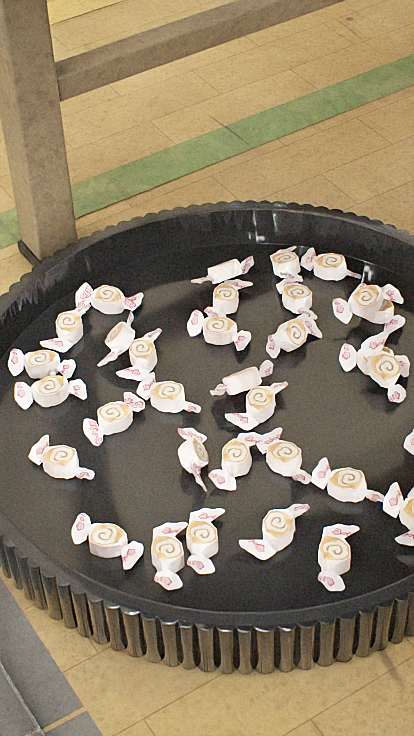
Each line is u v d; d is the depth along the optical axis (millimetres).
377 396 994
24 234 1136
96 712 814
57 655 846
